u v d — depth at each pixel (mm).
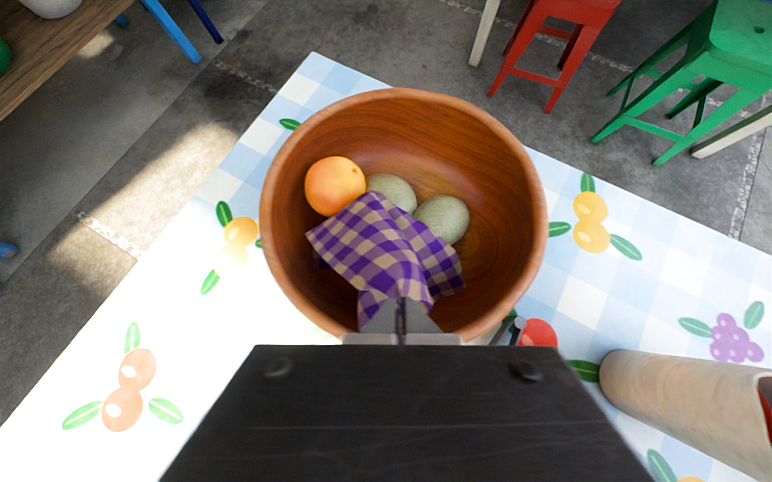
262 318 299
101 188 1177
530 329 292
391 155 318
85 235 1119
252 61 1356
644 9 1407
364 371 67
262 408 58
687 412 188
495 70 1316
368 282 142
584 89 1276
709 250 312
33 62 984
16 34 1023
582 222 323
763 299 296
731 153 1172
